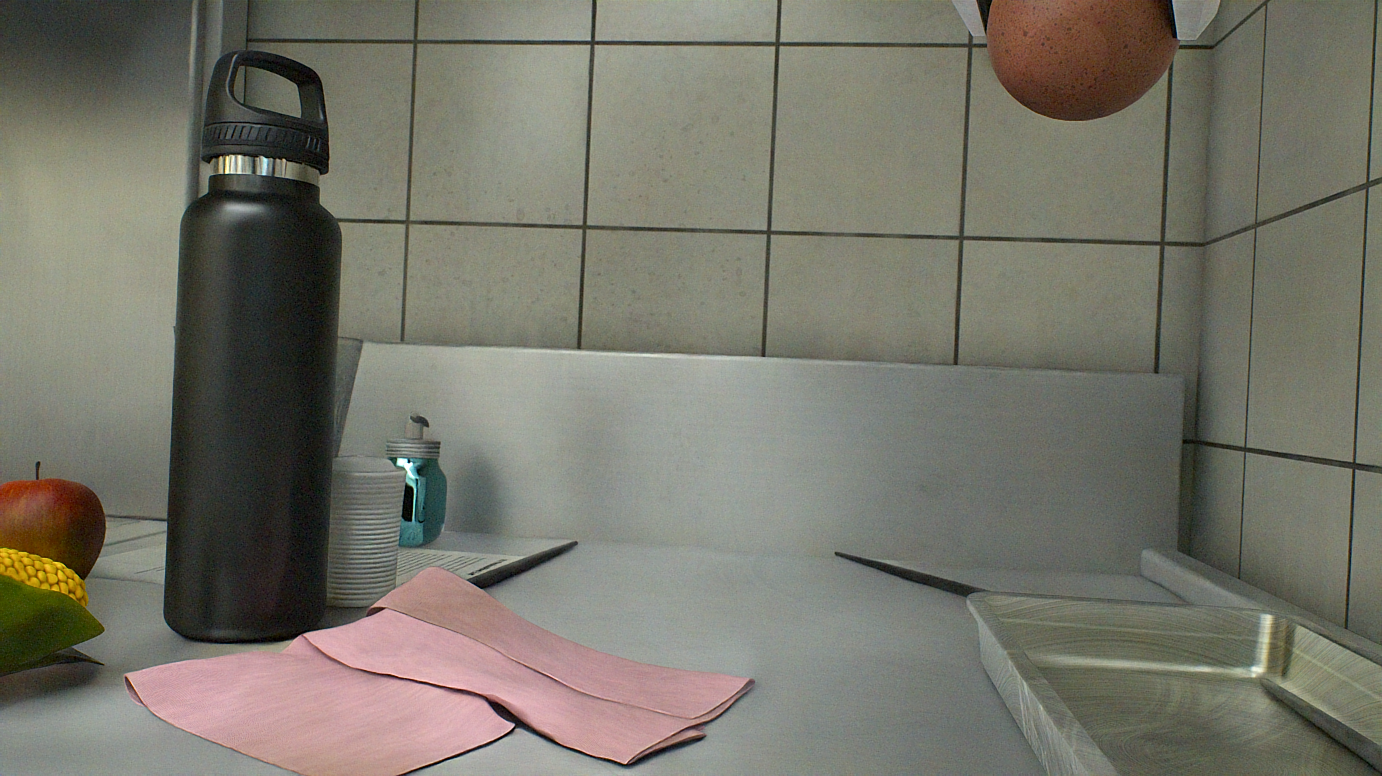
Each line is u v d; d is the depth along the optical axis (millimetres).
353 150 914
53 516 562
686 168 880
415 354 876
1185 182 832
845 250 864
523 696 397
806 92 868
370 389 881
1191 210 832
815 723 422
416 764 356
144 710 401
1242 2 774
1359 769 385
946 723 429
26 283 873
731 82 875
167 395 858
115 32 863
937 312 855
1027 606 518
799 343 868
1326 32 639
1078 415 813
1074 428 813
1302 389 650
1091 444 812
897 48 859
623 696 432
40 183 871
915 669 510
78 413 867
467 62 902
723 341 876
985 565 821
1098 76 326
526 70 896
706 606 630
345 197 915
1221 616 508
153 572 654
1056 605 517
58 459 869
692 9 879
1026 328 847
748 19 874
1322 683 455
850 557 809
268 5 924
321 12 918
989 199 850
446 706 403
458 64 903
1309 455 636
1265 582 690
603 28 888
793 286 869
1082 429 813
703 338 878
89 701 409
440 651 438
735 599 654
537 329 895
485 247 900
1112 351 839
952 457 824
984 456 821
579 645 494
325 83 917
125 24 862
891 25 860
